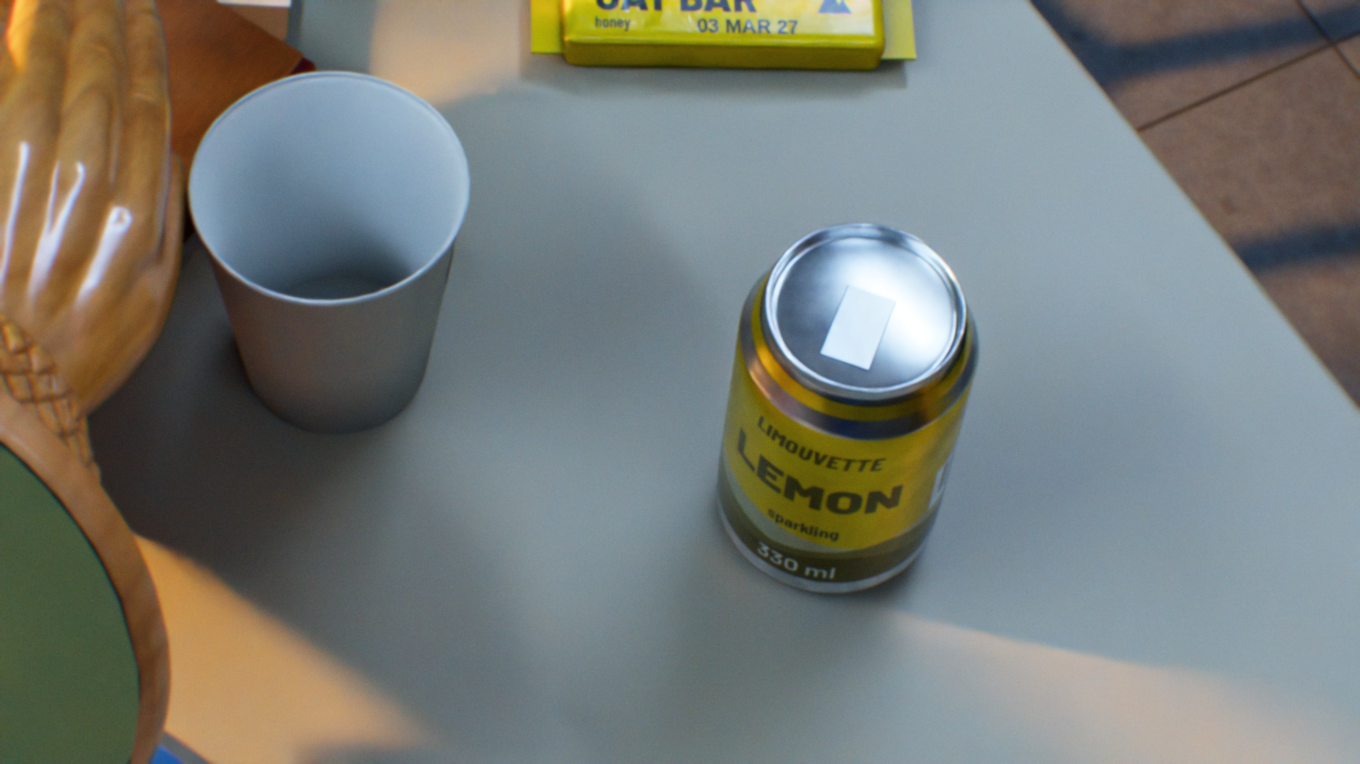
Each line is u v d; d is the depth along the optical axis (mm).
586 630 950
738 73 1061
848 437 874
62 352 838
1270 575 975
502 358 997
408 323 929
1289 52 2030
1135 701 950
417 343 949
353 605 948
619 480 977
